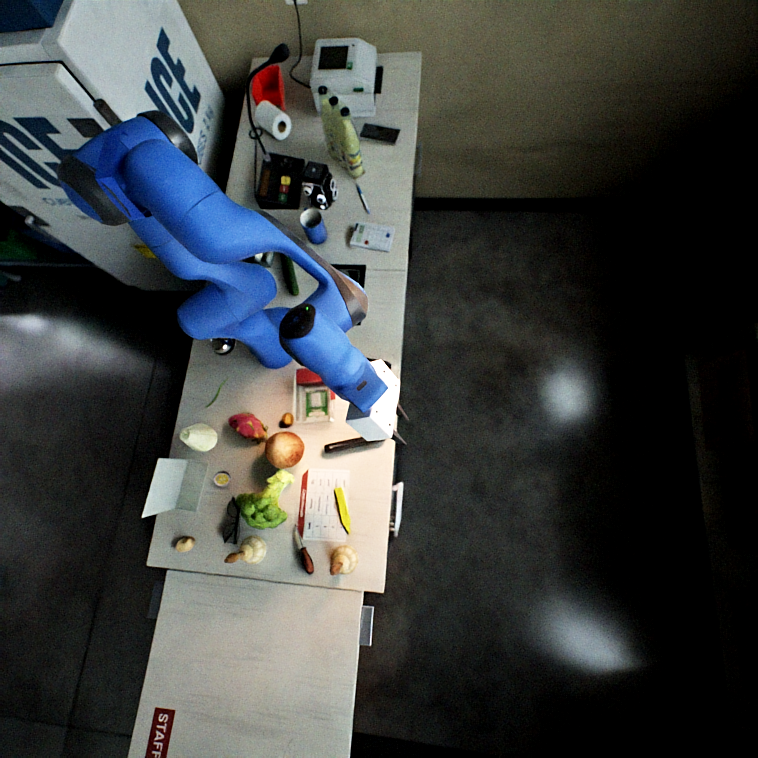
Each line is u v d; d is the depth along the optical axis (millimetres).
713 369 1766
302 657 987
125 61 1145
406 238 1264
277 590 1032
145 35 1218
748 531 1578
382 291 1224
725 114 1635
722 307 1653
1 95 1032
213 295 830
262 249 596
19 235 2158
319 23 1419
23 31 965
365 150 1371
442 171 2046
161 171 508
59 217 1544
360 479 1085
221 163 1690
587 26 1365
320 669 976
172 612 1043
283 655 992
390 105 1412
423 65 1530
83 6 1001
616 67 1487
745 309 1537
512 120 1728
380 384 607
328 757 929
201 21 1448
